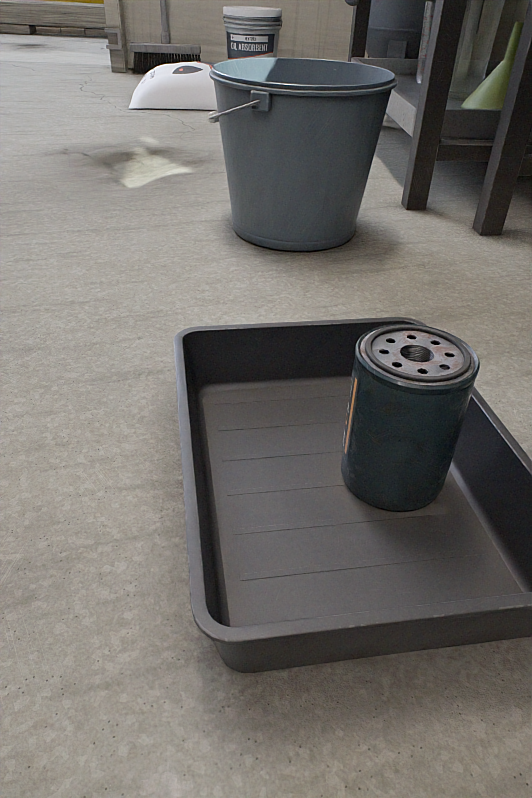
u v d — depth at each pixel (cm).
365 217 111.6
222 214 110.2
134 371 67.2
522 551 45.8
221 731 36.1
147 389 64.5
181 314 78.5
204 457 54.9
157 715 36.8
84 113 175.2
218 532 48.1
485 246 101.6
